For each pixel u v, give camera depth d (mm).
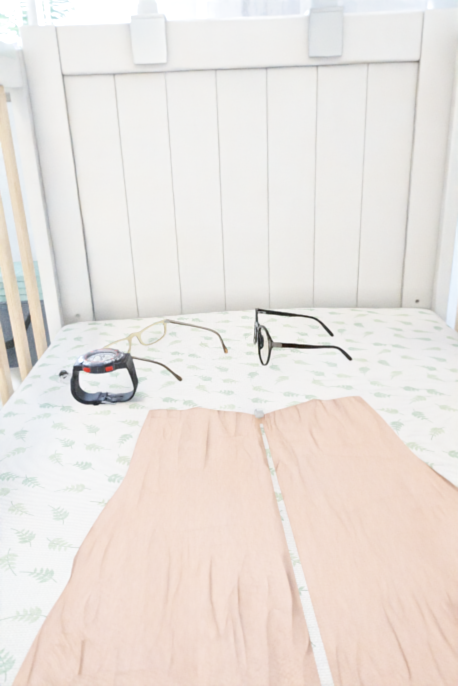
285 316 917
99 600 388
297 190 906
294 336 839
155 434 587
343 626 361
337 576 400
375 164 894
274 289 965
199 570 410
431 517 454
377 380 693
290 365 744
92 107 856
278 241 935
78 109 856
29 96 842
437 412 615
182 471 525
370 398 651
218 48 823
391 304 979
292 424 596
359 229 931
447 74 842
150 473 524
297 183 902
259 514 465
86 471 537
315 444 559
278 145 881
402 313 915
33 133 853
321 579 398
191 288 961
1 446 587
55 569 421
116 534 449
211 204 911
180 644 353
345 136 878
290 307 977
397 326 859
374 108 864
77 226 912
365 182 904
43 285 928
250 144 880
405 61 839
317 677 329
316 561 414
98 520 464
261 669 335
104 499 496
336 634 356
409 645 347
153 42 811
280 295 969
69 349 827
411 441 564
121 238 928
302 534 441
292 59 831
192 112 861
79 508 486
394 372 712
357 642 350
